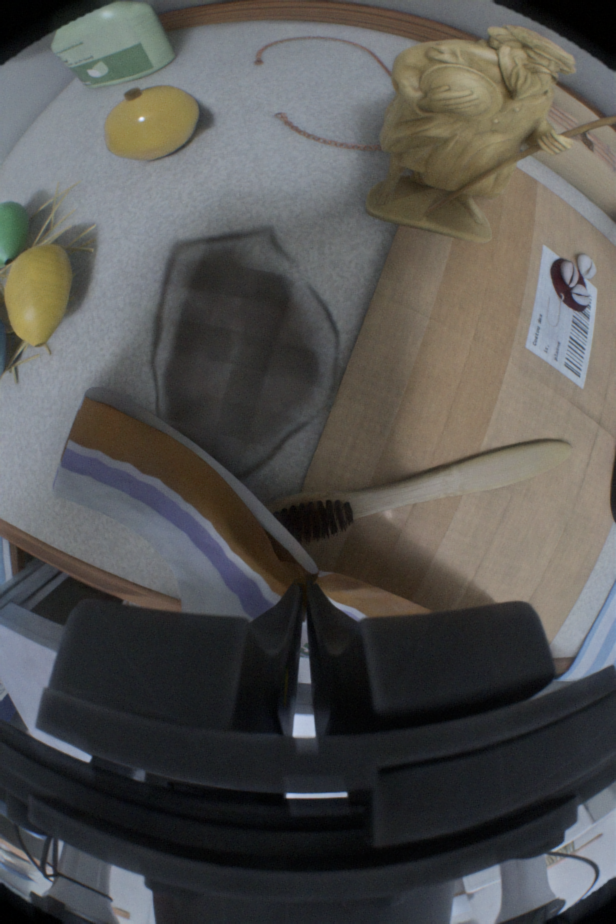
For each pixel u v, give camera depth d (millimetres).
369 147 136
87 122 120
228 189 145
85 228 146
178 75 113
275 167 142
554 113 91
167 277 156
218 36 95
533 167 133
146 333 162
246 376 166
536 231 142
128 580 189
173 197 145
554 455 165
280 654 62
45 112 104
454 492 168
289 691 75
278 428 172
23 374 164
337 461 170
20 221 112
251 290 158
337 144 138
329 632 78
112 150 106
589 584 192
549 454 165
